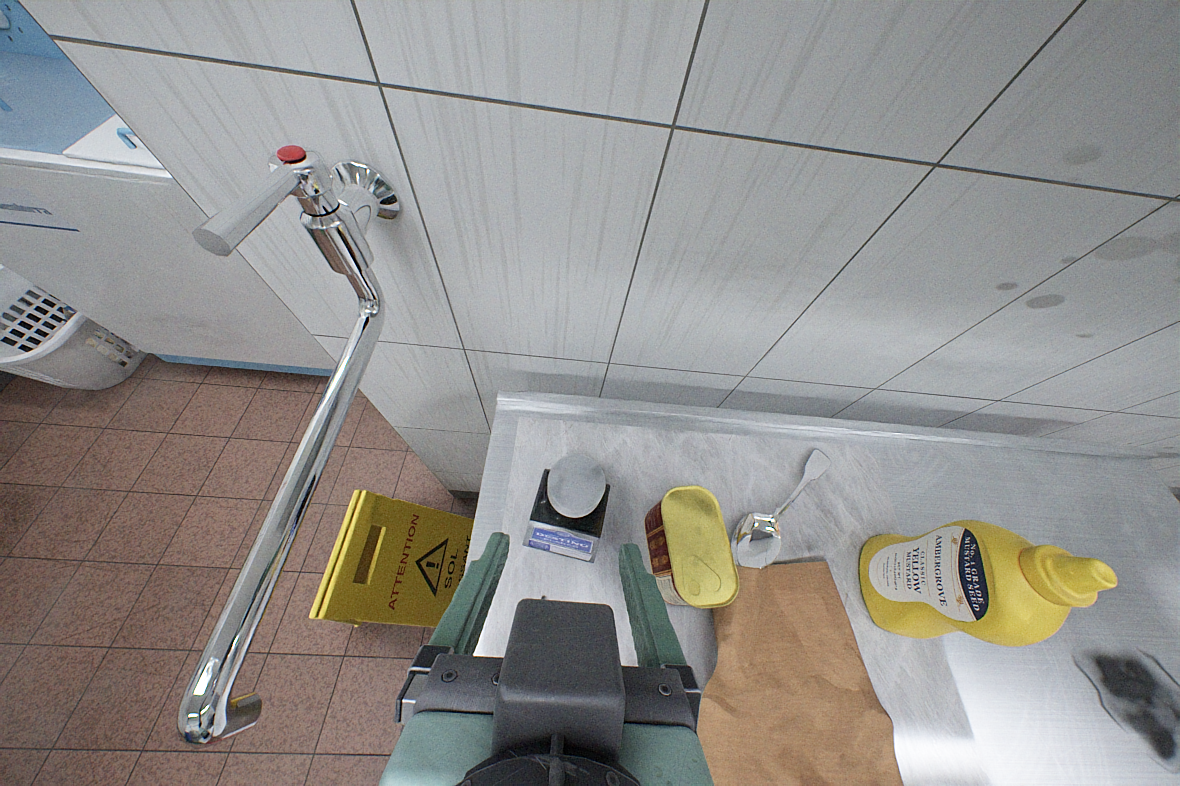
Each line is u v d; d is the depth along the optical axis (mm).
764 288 385
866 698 342
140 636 999
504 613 362
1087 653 401
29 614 997
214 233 179
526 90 244
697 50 223
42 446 1205
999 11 203
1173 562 465
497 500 414
